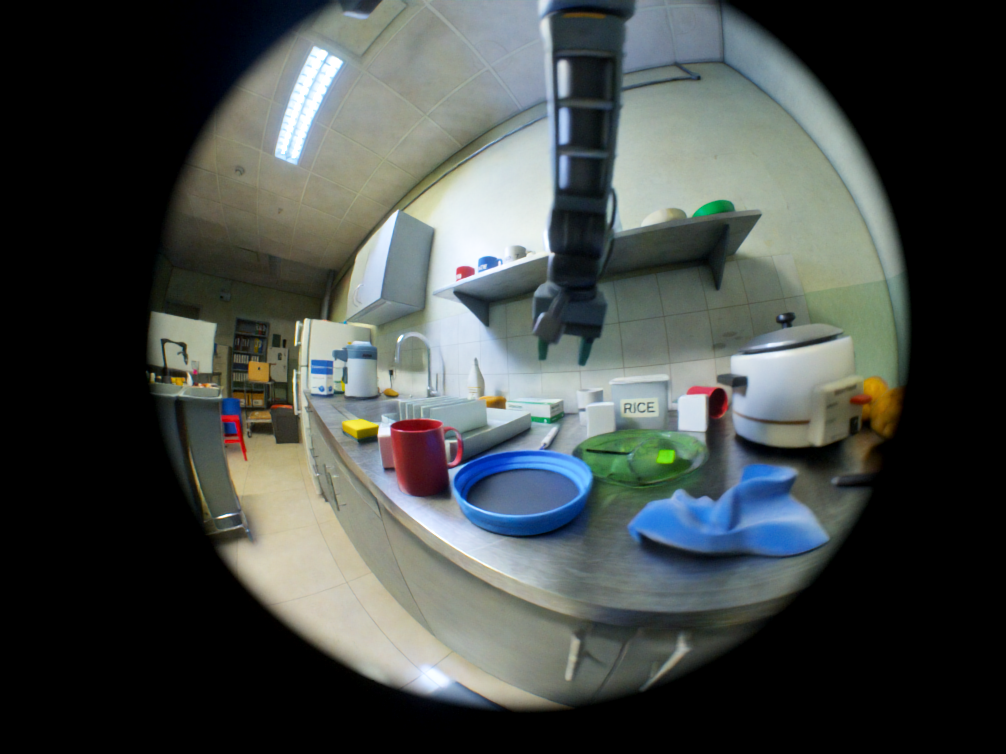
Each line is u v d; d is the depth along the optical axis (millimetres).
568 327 283
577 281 247
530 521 153
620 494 211
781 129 288
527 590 93
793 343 163
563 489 240
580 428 529
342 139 953
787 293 376
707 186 535
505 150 1108
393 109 889
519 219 951
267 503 508
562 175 185
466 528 164
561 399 690
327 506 827
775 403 173
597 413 452
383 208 1934
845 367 87
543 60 705
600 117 124
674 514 112
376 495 219
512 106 1065
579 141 145
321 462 739
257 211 1099
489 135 1246
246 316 2316
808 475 80
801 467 99
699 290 546
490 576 110
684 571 72
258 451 1012
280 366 2843
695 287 554
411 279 1159
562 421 619
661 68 597
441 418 466
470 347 985
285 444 1449
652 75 633
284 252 2030
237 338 2005
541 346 313
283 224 1521
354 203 1716
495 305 947
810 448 114
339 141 957
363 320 1397
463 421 524
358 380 938
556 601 80
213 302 1507
